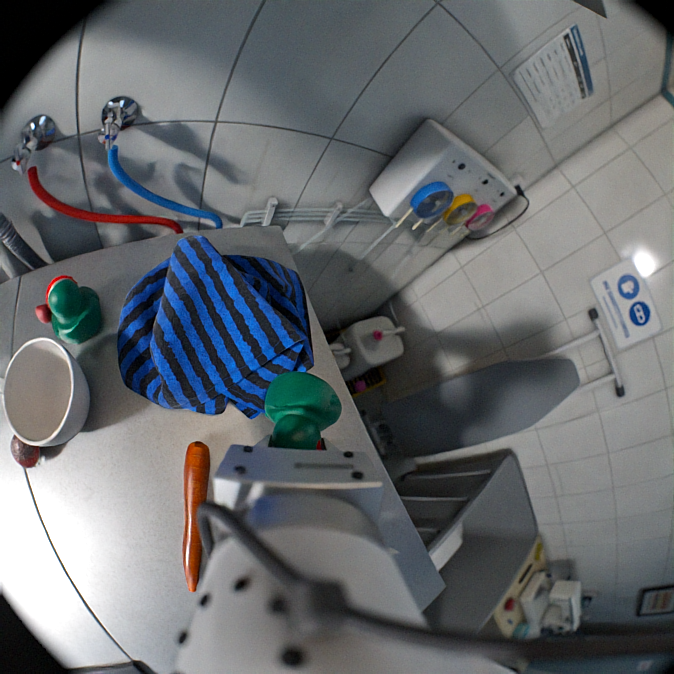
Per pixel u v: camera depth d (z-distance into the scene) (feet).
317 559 0.182
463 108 1.115
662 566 1.216
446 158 1.216
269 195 1.360
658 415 1.712
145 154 0.645
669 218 1.195
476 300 3.459
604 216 1.819
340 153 1.267
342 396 1.137
